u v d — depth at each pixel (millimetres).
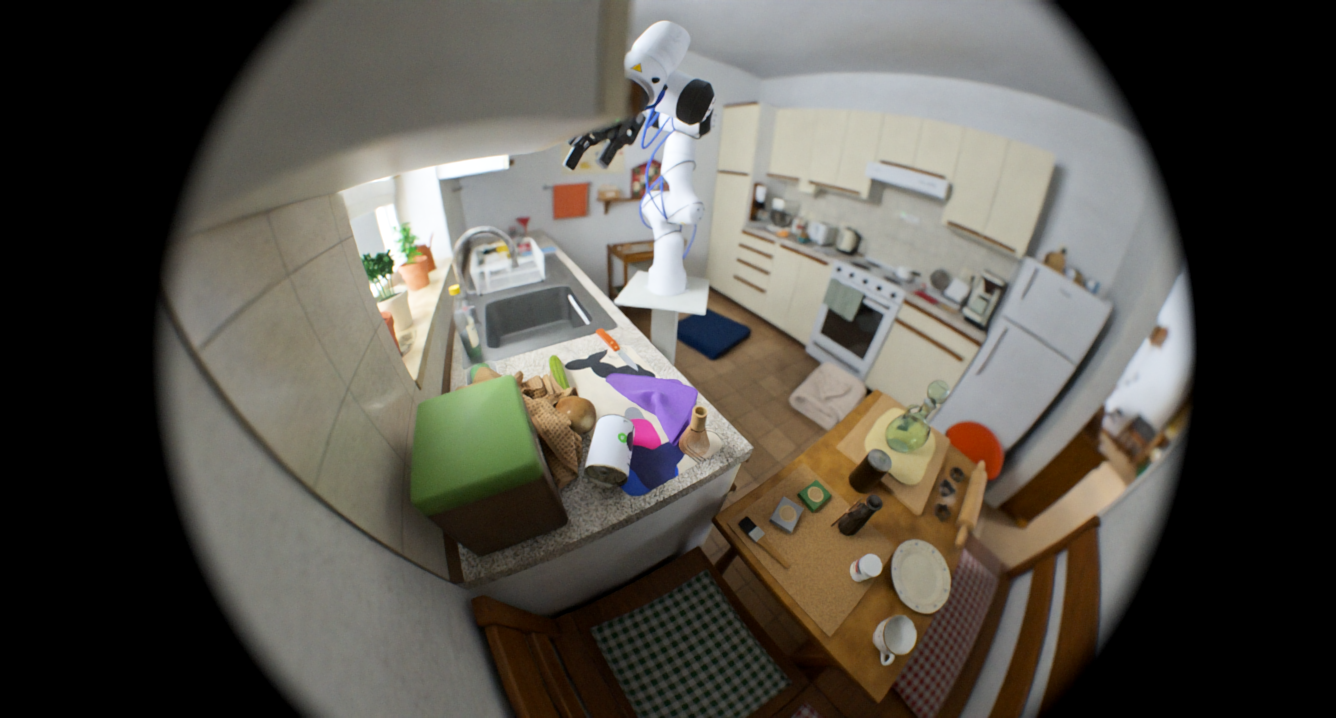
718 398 1984
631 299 1079
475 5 65
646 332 2622
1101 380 552
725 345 2362
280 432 106
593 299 1069
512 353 765
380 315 346
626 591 646
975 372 1205
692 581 668
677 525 605
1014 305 962
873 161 1617
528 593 429
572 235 2349
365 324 292
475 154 253
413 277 744
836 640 362
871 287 1769
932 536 512
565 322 1256
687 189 900
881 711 315
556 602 537
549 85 113
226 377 61
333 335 210
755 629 565
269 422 96
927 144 1241
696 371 2212
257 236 90
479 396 375
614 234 2560
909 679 351
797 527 575
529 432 342
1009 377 1051
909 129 1293
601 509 443
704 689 417
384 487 238
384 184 664
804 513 603
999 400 1119
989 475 882
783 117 2068
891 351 1778
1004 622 379
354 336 258
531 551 366
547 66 106
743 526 574
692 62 1900
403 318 562
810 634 383
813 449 769
